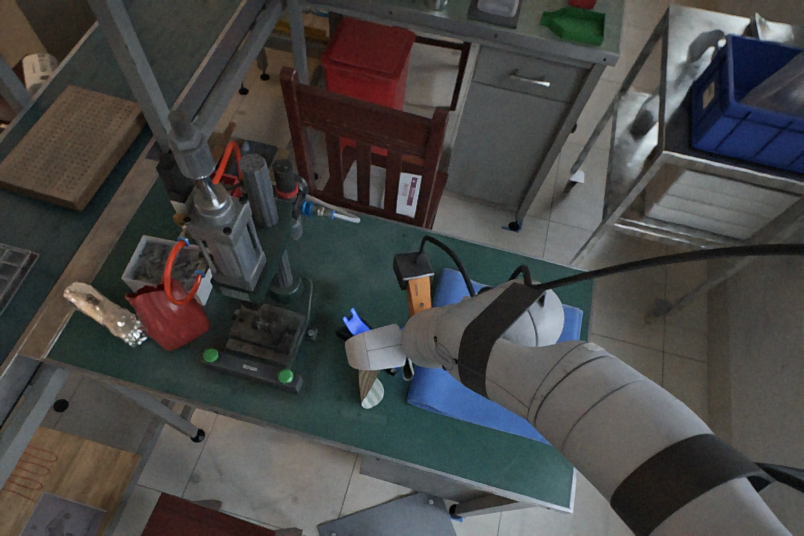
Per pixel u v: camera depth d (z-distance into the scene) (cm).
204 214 49.1
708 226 131.8
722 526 16.9
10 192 95.5
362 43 161.6
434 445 78.3
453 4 126.3
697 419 20.6
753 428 142.1
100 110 101.3
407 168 142.7
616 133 148.0
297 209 70.8
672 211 130.5
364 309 88.0
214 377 81.5
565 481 76.8
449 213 194.3
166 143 102.5
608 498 22.4
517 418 80.1
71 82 108.7
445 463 77.1
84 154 96.2
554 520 147.4
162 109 95.9
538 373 25.5
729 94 98.8
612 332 175.0
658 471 19.3
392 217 118.4
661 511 19.0
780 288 147.2
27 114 104.2
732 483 17.5
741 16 217.5
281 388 79.8
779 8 189.6
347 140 186.9
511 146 159.9
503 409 80.6
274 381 77.4
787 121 98.5
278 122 210.9
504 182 175.2
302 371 82.6
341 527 142.8
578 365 24.2
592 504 149.8
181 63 112.8
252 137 206.7
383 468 118.2
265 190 59.6
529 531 145.7
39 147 96.7
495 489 75.7
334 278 90.4
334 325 86.4
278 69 224.8
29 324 83.9
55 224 92.8
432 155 92.6
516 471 77.1
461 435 79.1
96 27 116.7
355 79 160.6
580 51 122.0
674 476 18.7
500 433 79.5
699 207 127.4
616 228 135.2
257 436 154.1
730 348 162.0
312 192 119.3
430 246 94.4
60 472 125.9
